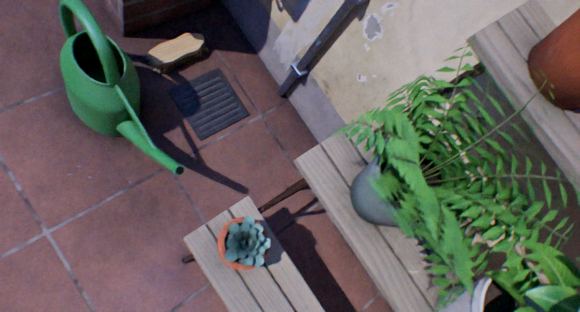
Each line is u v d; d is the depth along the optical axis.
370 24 0.805
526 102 0.457
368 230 0.604
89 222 0.884
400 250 0.613
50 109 0.930
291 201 1.077
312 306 0.781
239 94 1.124
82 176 0.909
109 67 0.755
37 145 0.896
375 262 0.591
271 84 1.173
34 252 0.830
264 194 1.055
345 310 1.034
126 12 0.962
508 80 0.436
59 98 0.945
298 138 1.147
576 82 0.430
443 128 0.483
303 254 1.041
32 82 0.935
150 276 0.894
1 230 0.822
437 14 0.682
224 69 1.132
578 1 0.522
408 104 0.483
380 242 0.605
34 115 0.913
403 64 0.790
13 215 0.837
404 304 0.586
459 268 0.384
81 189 0.900
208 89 1.093
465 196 0.452
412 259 0.616
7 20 0.959
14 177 0.861
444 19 0.676
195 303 0.910
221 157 1.045
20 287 0.803
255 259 0.692
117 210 0.913
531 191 0.444
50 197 0.872
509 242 0.385
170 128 1.020
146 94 1.025
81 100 0.827
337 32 0.888
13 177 0.860
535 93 0.468
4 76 0.917
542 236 0.735
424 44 0.730
